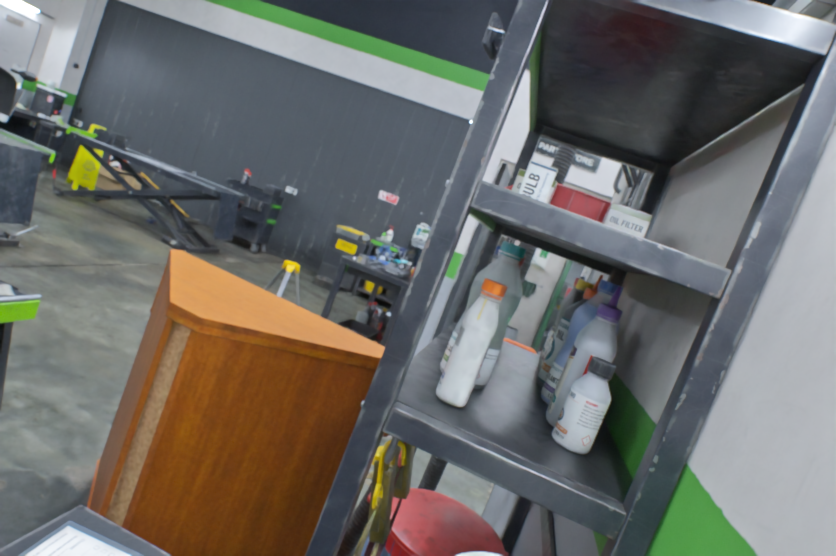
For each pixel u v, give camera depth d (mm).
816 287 494
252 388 1461
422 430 672
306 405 1541
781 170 588
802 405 445
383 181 8089
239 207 8141
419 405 722
